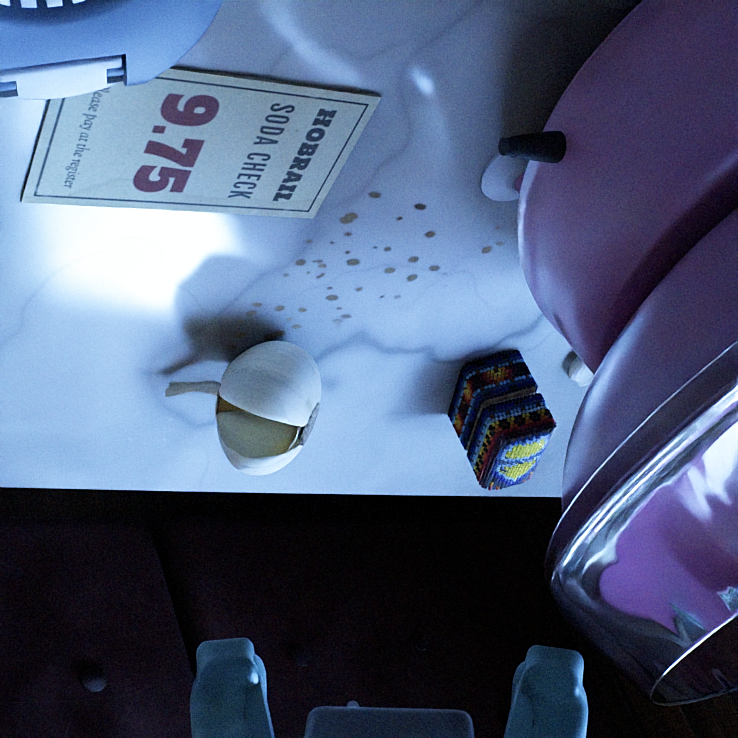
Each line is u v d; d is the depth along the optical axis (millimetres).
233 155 346
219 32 304
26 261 354
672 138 302
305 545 1049
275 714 893
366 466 593
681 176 301
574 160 335
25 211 334
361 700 964
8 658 772
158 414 466
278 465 430
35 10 239
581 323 355
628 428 272
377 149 373
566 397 616
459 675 1067
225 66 315
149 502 1038
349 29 321
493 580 1204
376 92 349
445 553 1180
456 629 1110
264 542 1017
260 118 337
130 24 248
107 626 845
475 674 1083
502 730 1054
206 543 969
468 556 1203
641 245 315
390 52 336
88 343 404
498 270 471
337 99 343
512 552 1262
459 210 422
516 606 1199
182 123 326
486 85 366
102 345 409
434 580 1139
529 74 369
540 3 341
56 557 857
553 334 543
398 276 445
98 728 782
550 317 399
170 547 950
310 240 403
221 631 915
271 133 344
